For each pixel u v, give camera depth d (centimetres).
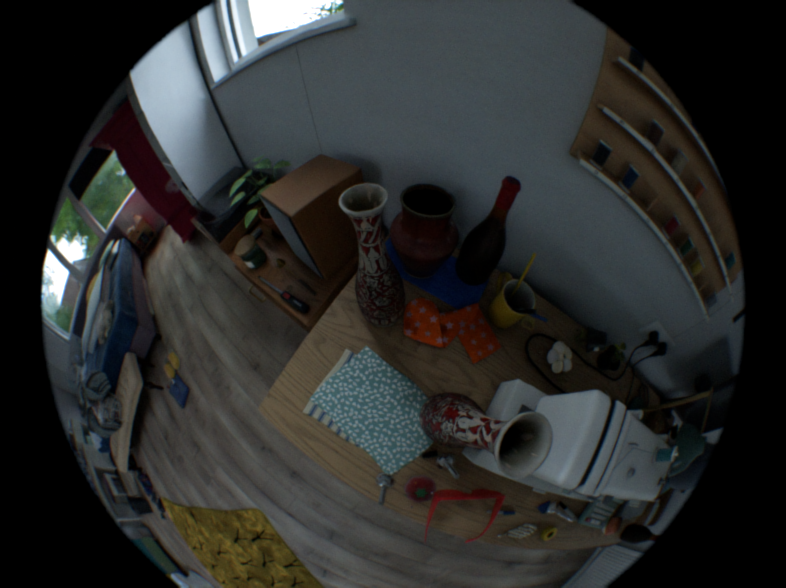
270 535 68.7
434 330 46.0
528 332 46.2
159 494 56.5
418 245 39.5
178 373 113.4
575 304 47.0
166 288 147.3
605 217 25.3
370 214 21.3
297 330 126.9
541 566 43.0
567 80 11.2
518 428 15.2
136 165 59.0
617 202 21.1
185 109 33.4
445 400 31.1
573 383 40.2
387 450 37.7
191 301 138.8
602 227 27.2
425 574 58.9
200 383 111.7
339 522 79.8
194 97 32.5
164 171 94.8
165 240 181.2
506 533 25.8
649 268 22.4
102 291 70.8
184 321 131.5
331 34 17.9
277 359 119.9
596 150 15.7
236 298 137.6
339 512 83.0
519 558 54.7
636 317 32.0
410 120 34.7
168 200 117.2
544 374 41.4
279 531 72.2
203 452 90.6
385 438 38.7
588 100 11.6
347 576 57.8
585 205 27.1
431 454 35.7
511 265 53.6
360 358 45.3
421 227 36.5
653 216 14.6
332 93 34.5
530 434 13.9
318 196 40.8
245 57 27.6
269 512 78.4
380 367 44.4
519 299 44.7
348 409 41.0
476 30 11.1
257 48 24.3
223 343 123.9
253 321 130.0
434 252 39.7
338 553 68.2
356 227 24.6
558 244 38.4
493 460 28.6
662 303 22.6
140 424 86.9
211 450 92.4
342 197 22.2
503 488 32.2
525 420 13.7
